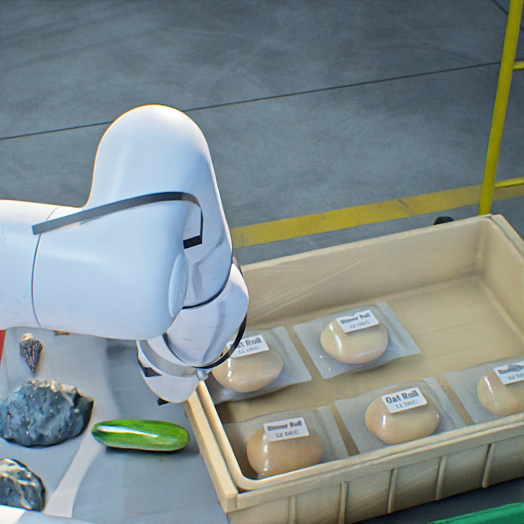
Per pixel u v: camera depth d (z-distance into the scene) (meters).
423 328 1.287
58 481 1.132
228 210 2.938
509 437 1.067
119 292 0.691
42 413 1.165
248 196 2.986
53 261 0.696
